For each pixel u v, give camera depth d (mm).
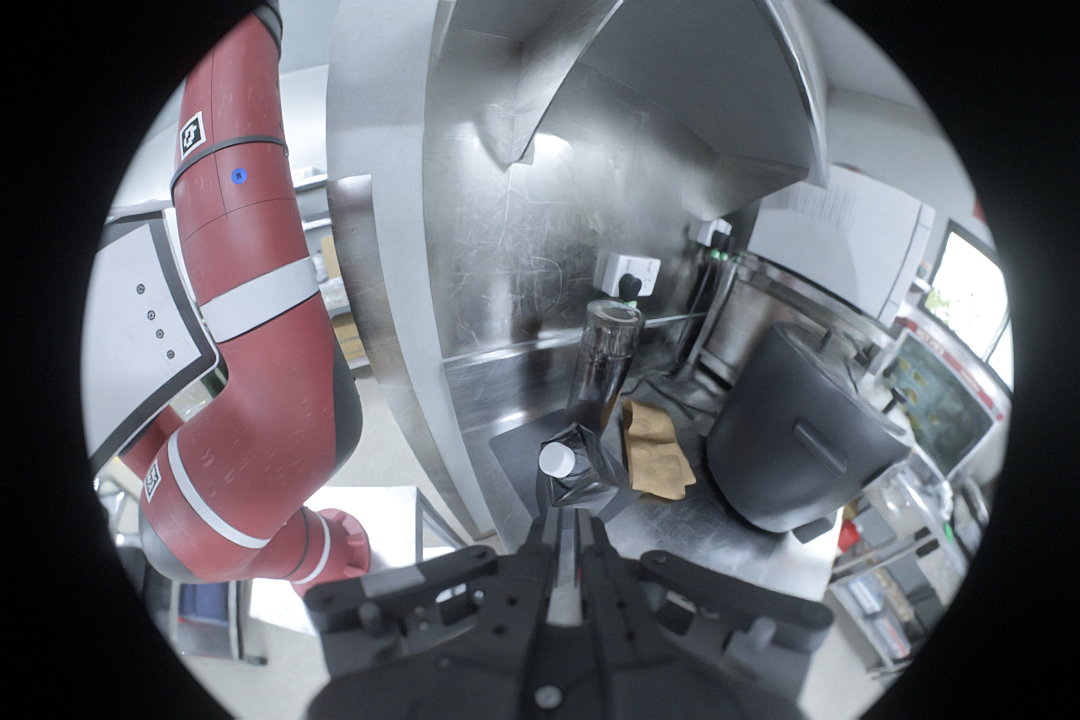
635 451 389
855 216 181
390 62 83
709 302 648
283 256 94
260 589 141
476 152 192
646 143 257
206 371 83
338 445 163
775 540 251
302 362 127
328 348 154
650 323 528
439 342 318
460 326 321
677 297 539
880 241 150
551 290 359
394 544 321
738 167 286
